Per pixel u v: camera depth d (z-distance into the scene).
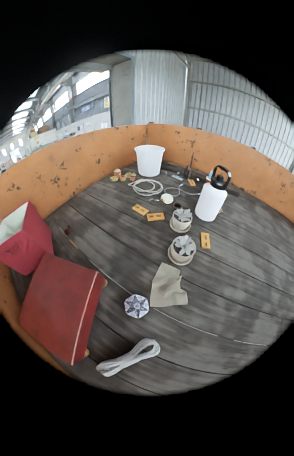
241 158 0.891
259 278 0.440
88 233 0.642
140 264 0.534
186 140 1.122
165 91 1.864
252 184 0.976
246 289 0.415
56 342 0.163
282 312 0.248
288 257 0.490
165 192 0.924
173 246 0.514
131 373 0.189
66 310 0.256
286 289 0.336
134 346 0.283
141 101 1.600
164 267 0.525
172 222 0.709
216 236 0.651
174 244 0.522
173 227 0.683
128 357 0.217
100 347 0.261
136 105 1.583
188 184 1.052
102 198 0.869
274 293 0.352
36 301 0.241
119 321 0.353
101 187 0.982
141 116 1.877
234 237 0.644
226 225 0.713
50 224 0.674
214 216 0.702
